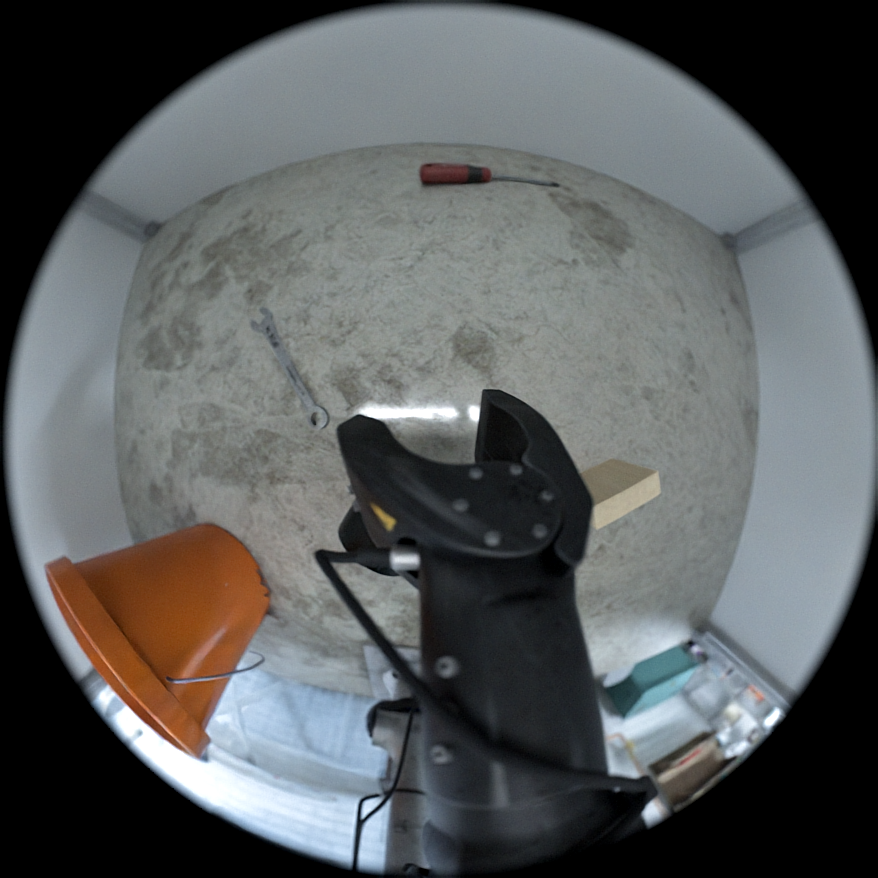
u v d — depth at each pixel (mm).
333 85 123
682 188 219
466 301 292
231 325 286
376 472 104
